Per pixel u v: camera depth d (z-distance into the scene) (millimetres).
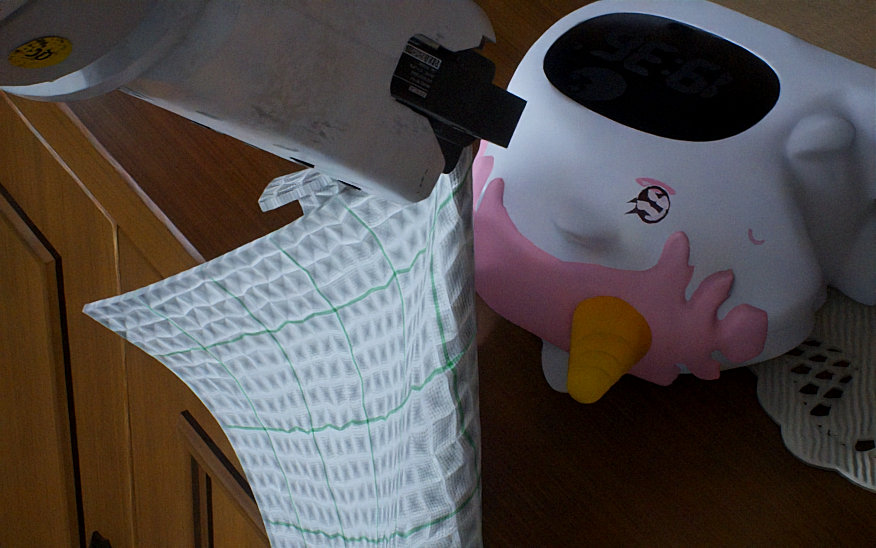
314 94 451
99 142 816
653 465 696
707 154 688
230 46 429
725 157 688
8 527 1125
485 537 670
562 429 707
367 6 455
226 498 841
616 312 672
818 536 675
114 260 860
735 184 683
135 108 833
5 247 974
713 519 679
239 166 808
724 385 726
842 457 700
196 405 836
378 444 679
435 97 494
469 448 629
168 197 792
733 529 676
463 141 577
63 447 979
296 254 664
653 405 718
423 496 633
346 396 690
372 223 634
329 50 449
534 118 705
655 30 740
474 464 632
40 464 1039
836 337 745
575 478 691
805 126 703
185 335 731
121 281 861
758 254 678
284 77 442
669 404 718
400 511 644
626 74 720
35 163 902
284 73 442
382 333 661
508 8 895
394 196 497
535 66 723
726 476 694
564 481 689
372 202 626
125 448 924
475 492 636
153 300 717
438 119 519
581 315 677
